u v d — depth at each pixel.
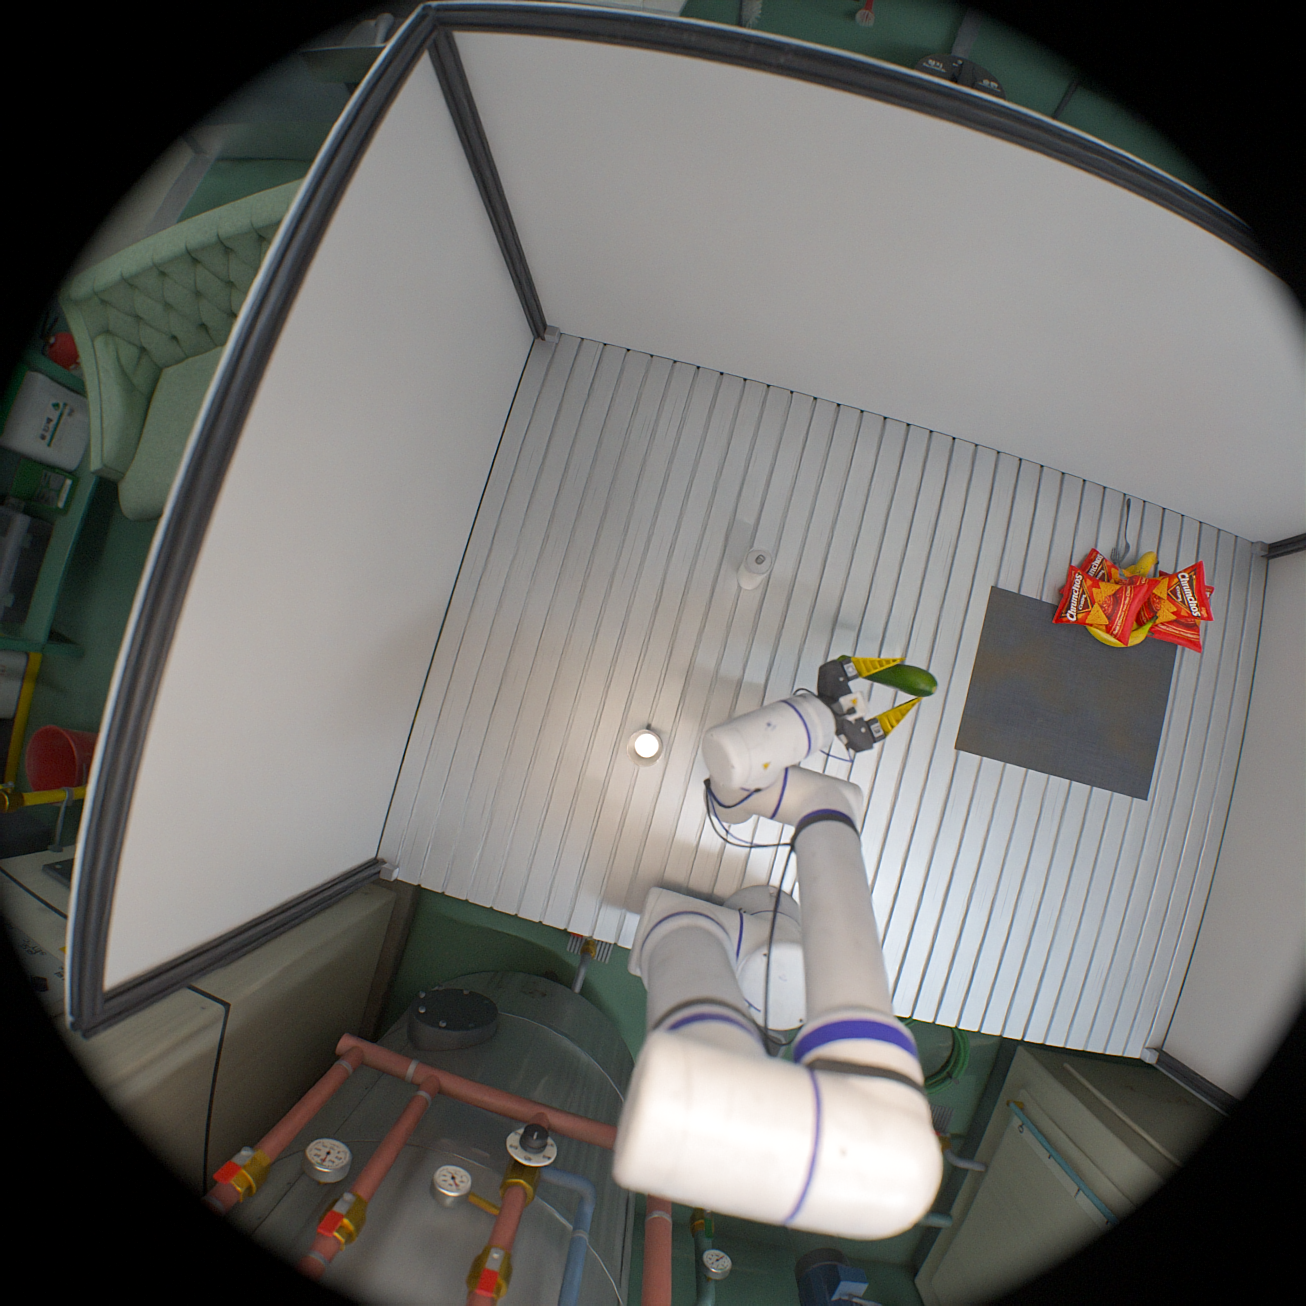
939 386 1.227
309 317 0.690
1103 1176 1.331
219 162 2.349
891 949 1.313
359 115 0.618
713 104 0.736
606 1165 1.270
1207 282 0.741
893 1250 2.005
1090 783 1.337
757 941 1.071
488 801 1.338
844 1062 0.545
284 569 0.789
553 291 1.260
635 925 1.318
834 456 1.396
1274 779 1.224
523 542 1.381
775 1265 1.899
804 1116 0.484
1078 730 1.346
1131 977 1.305
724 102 0.729
